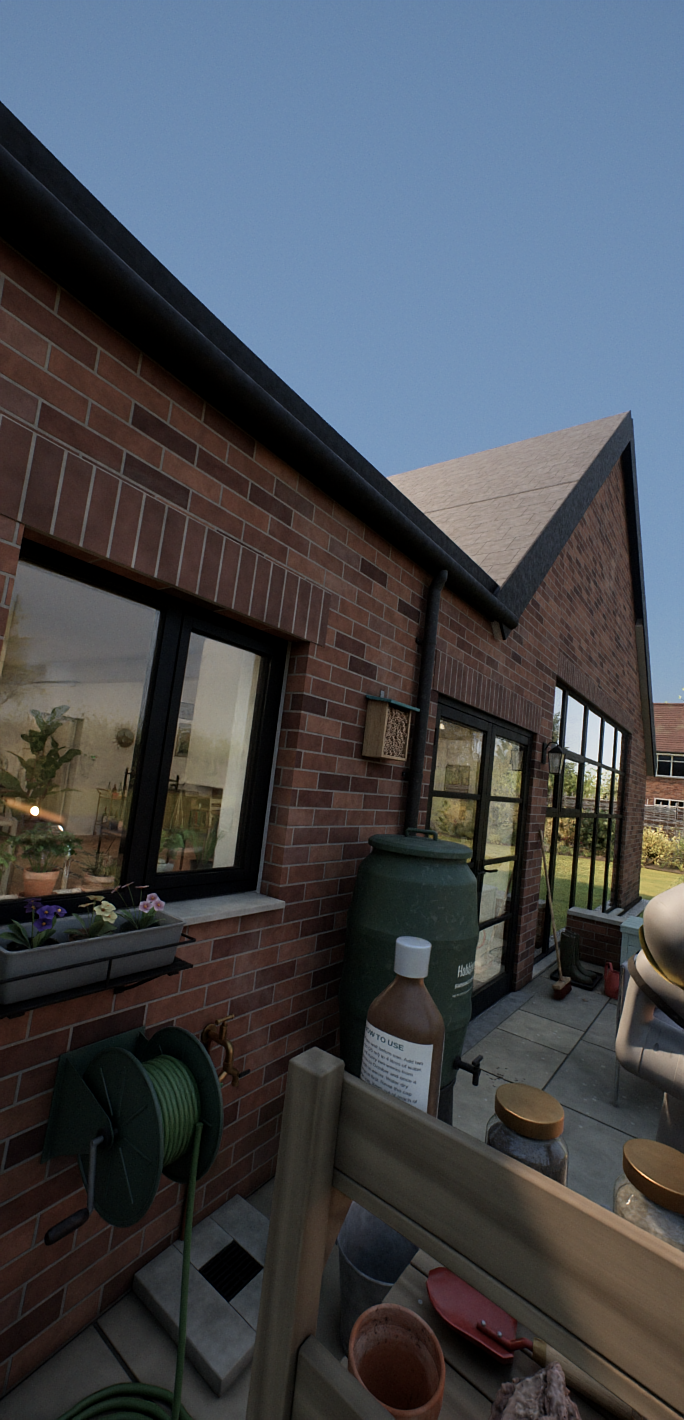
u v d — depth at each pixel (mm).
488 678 3620
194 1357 1430
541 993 4329
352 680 2396
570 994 4377
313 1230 549
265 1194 1983
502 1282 469
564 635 5240
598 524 6279
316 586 2174
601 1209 443
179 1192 1725
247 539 1876
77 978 1226
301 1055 586
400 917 1991
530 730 4369
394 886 2027
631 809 8706
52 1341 1428
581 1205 444
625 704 7972
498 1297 468
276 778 2153
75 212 1360
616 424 6664
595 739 10075
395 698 2689
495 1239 476
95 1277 1512
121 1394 1356
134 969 1344
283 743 2159
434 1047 602
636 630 8475
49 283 1333
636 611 8553
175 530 1637
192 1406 1349
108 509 1464
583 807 8874
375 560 2512
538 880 4672
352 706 2402
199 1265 1647
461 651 3281
